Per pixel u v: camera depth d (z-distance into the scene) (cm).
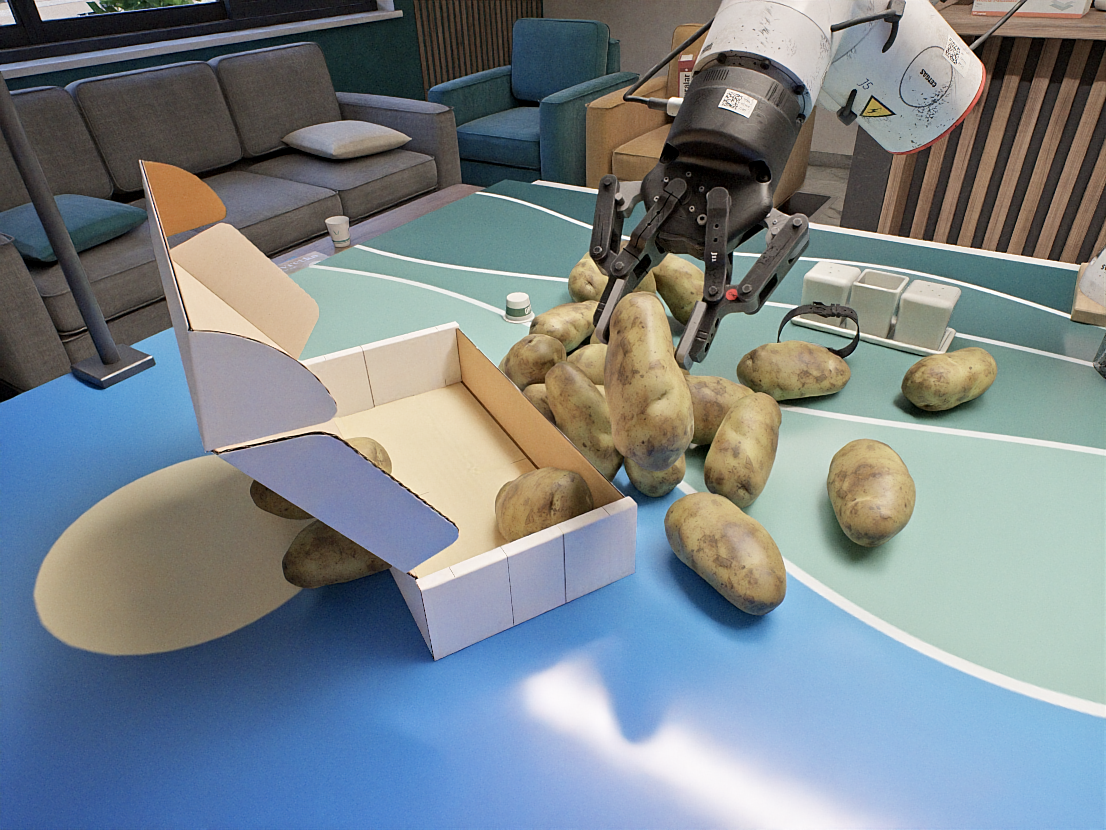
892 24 46.1
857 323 72.7
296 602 51.1
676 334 82.2
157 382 77.0
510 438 66.2
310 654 47.4
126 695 45.3
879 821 37.6
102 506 60.4
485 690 44.8
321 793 39.7
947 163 198.1
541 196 125.1
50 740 42.9
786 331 81.9
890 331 79.8
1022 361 74.9
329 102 334.1
